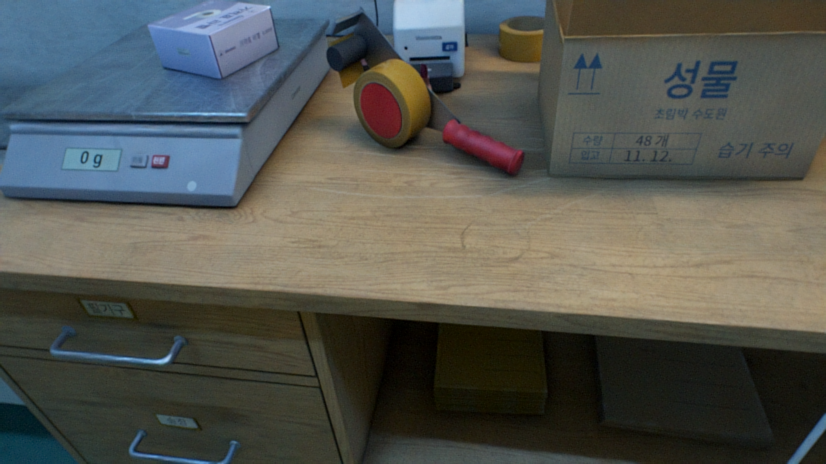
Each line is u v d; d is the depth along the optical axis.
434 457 0.785
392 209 0.604
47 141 0.663
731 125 0.565
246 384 0.658
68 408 0.778
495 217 0.580
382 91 0.659
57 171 0.651
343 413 0.675
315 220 0.597
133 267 0.554
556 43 0.589
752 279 0.484
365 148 0.716
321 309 0.519
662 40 0.519
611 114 0.574
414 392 0.874
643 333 0.469
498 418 0.828
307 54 0.815
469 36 1.032
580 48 0.534
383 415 0.845
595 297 0.479
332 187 0.647
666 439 0.784
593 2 0.489
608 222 0.561
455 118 0.675
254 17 0.722
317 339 0.577
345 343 0.668
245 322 0.578
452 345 0.859
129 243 0.586
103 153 0.645
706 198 0.582
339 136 0.748
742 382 0.823
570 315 0.469
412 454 0.791
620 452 0.773
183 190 0.618
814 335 0.438
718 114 0.559
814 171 0.609
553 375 0.883
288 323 0.567
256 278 0.528
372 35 0.689
